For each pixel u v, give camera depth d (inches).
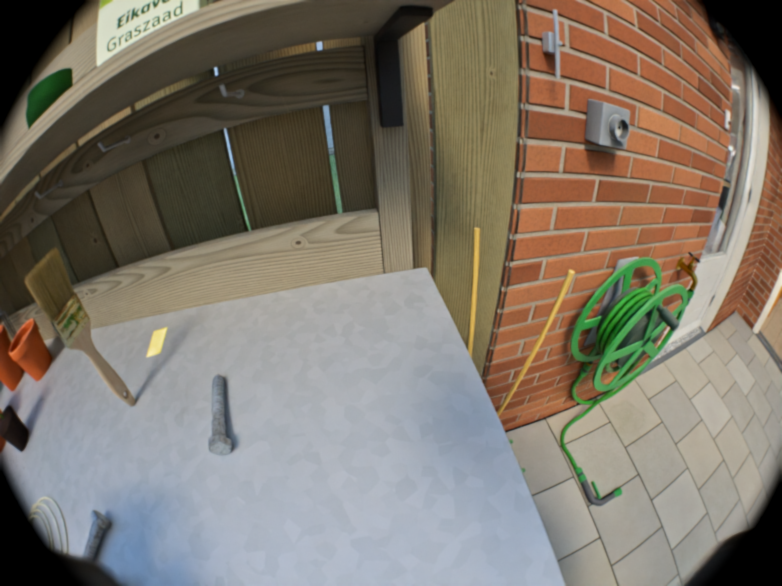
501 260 23.28
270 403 11.94
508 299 26.05
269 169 16.04
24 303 14.26
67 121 4.64
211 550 6.63
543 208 21.12
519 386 35.93
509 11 11.74
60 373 12.26
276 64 10.67
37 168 6.69
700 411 36.78
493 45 13.32
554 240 23.09
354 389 12.44
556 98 15.77
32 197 8.68
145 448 9.51
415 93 14.90
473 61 13.95
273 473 9.45
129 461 8.78
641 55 13.05
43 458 6.69
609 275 27.20
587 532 28.16
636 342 24.51
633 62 13.48
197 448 9.97
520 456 40.53
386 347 14.19
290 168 16.31
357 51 11.08
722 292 45.30
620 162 19.29
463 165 18.13
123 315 16.47
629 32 11.68
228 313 16.78
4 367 8.49
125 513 6.70
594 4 10.66
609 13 10.97
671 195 22.19
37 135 3.48
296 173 16.57
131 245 16.15
